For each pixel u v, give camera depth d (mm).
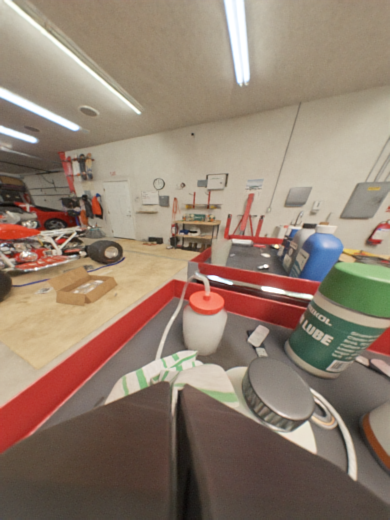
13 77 1799
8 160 5006
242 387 90
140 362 206
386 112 1822
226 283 381
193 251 3319
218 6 1127
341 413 159
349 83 1738
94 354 188
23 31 1326
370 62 1496
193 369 77
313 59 1485
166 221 3733
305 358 195
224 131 2525
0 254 1589
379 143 1939
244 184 2732
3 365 818
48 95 2069
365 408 164
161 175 3286
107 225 4655
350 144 2039
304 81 1730
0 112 2474
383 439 126
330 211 2413
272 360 91
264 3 1103
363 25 1211
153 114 2402
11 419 124
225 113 2324
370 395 176
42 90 1984
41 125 2824
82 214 4766
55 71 1703
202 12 1163
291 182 2455
